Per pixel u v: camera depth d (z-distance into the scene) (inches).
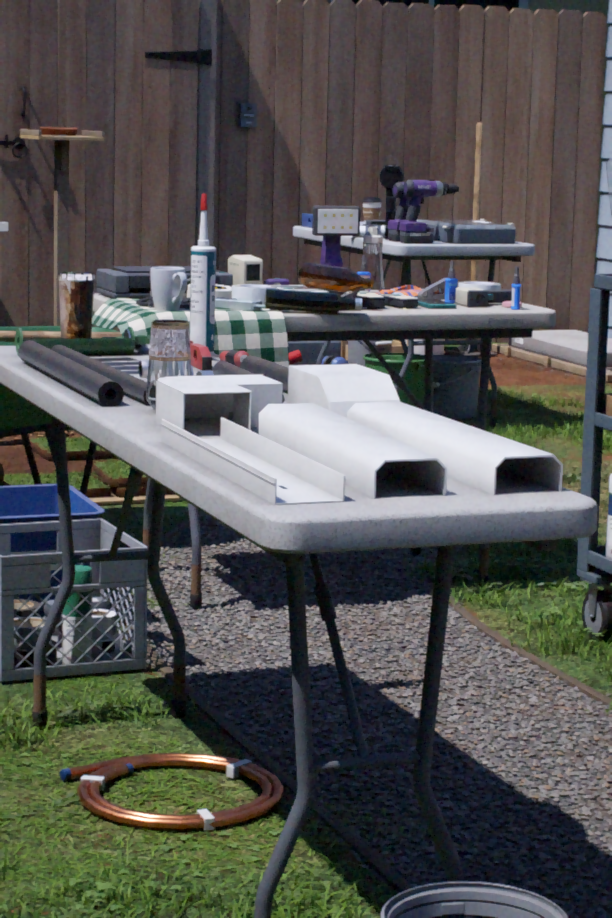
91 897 125.72
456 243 308.65
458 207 420.21
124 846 134.62
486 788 147.90
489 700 170.27
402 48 410.16
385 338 200.21
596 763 154.09
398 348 399.43
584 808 143.77
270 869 109.13
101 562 172.96
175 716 163.03
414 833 138.27
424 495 102.97
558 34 421.78
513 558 225.76
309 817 140.81
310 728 108.45
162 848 134.39
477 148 411.34
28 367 149.67
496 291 208.95
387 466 110.60
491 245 309.45
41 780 147.34
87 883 127.89
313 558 116.32
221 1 395.35
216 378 125.50
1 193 382.40
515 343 420.92
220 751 154.96
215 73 393.63
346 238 323.20
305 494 101.90
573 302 433.32
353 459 104.51
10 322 387.07
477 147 411.31
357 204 412.28
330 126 407.50
